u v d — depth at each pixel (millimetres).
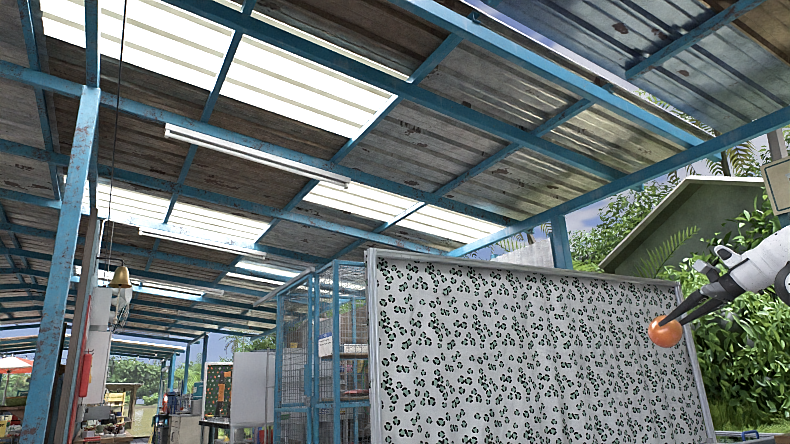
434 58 2480
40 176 4149
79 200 2391
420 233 4885
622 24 2282
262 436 7631
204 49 2604
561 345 1660
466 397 1411
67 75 2858
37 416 2073
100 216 4606
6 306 9323
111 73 2818
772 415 6822
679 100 2766
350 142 3296
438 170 3688
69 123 3346
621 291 1893
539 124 3042
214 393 5996
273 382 4997
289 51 2368
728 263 1169
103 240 5675
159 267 6616
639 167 3455
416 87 2670
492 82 2697
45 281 7743
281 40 2320
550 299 1703
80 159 2447
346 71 2480
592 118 2952
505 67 2600
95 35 2226
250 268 6423
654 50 2420
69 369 2981
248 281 7028
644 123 2747
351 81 2788
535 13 2248
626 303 1889
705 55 2438
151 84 2892
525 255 4052
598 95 2567
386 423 1264
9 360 11609
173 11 2371
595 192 3490
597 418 1648
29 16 2368
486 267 1565
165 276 6708
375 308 1310
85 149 2472
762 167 2520
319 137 3332
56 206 4452
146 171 3959
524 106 2894
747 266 1131
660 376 1869
